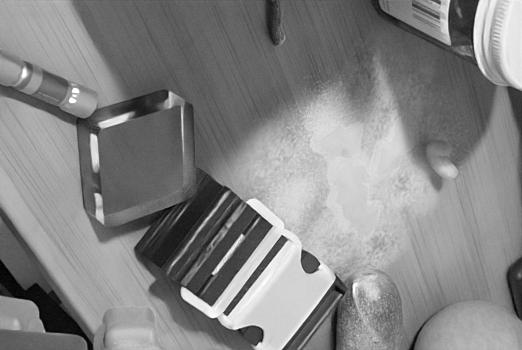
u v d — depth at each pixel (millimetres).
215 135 509
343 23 535
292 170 552
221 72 496
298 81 530
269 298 533
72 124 454
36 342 215
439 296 686
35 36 426
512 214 705
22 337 216
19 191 449
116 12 446
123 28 451
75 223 475
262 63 510
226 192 484
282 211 559
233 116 511
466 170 652
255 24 498
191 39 477
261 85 515
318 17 522
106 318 296
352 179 578
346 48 543
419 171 622
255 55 505
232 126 513
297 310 550
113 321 291
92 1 437
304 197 565
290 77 526
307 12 516
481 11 464
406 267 650
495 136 658
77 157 462
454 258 680
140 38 459
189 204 496
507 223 705
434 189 638
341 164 572
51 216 465
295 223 569
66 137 454
